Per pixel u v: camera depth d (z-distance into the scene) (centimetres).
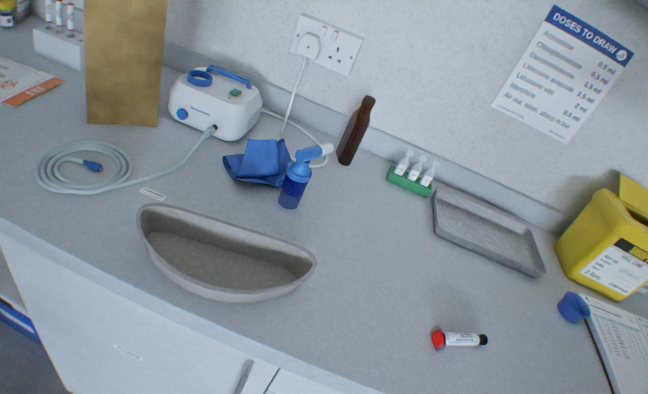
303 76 82.7
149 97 61.8
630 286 69.5
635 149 72.6
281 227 56.8
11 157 48.3
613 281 70.2
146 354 57.3
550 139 76.9
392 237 64.4
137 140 61.4
